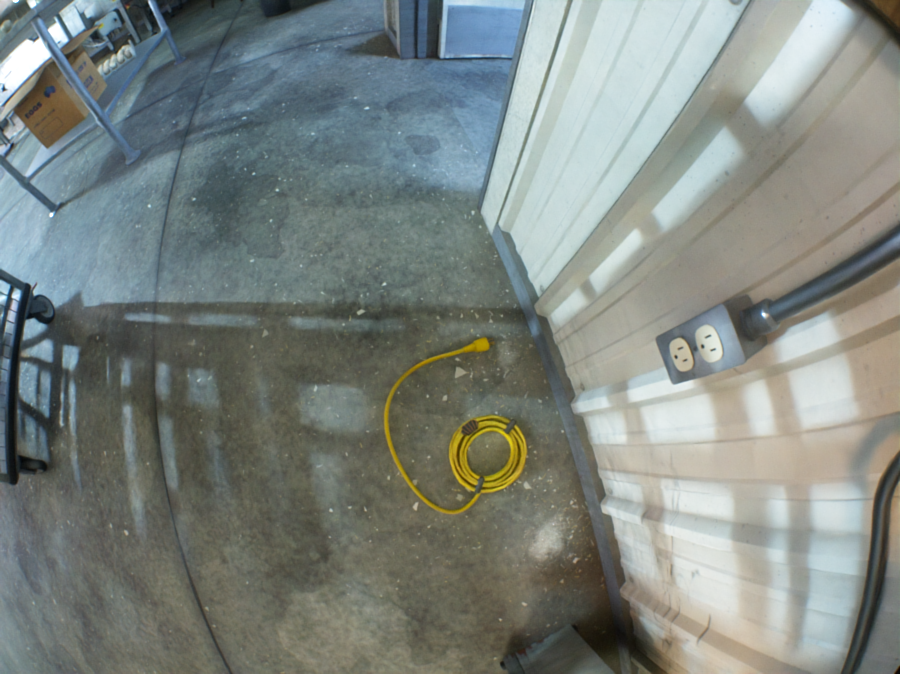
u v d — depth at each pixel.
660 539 0.395
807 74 0.082
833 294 0.109
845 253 0.109
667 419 0.374
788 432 0.181
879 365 0.085
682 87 0.210
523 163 0.557
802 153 0.121
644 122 0.281
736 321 0.198
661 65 0.217
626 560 0.500
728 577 0.234
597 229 0.417
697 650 0.252
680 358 0.262
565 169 0.468
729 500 0.259
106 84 0.803
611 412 0.515
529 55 0.394
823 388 0.144
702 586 0.283
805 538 0.136
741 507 0.238
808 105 0.095
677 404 0.351
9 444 0.383
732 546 0.228
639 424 0.440
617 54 0.264
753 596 0.185
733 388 0.256
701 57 0.170
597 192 0.413
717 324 0.212
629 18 0.216
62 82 0.516
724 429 0.269
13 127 1.569
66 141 0.678
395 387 0.684
